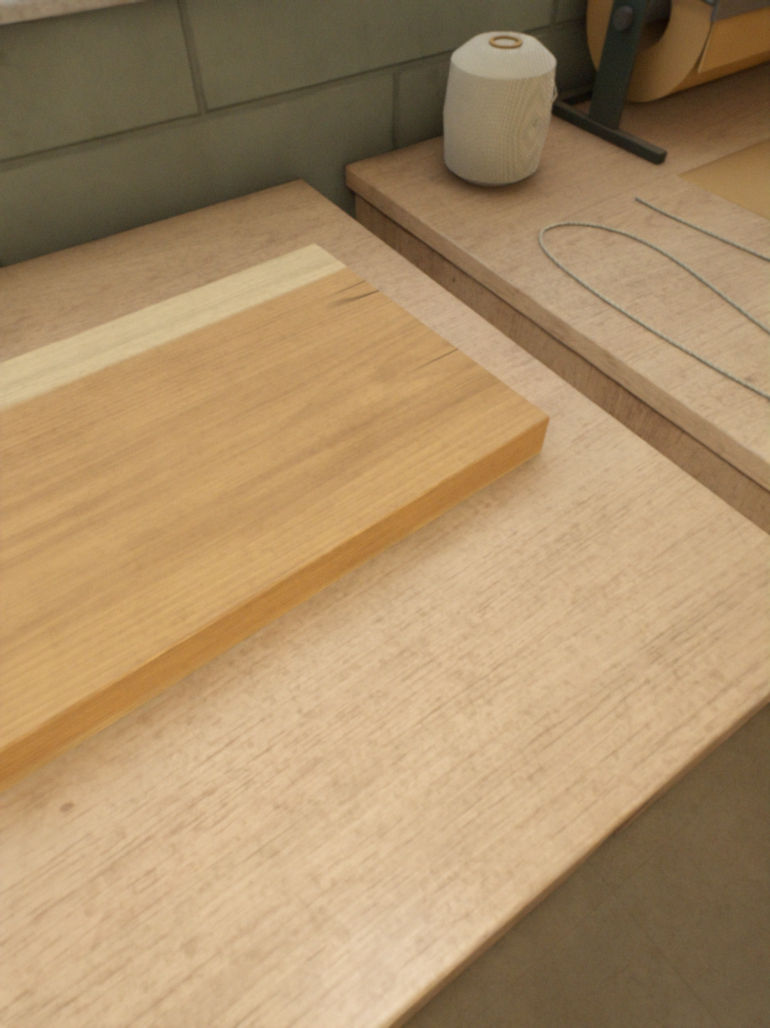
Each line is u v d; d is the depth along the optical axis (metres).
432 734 0.323
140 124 0.565
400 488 0.378
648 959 0.895
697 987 0.877
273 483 0.380
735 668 0.346
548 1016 0.856
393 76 0.667
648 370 0.493
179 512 0.366
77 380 0.433
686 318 0.533
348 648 0.351
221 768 0.312
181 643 0.319
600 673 0.343
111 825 0.297
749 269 0.577
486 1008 0.861
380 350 0.455
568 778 0.311
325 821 0.298
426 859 0.289
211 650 0.339
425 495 0.378
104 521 0.362
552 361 0.583
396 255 0.588
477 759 0.316
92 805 0.302
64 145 0.543
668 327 0.525
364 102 0.667
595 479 0.426
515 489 0.420
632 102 0.797
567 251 0.594
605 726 0.326
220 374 0.438
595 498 0.416
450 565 0.384
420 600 0.369
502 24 0.700
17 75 0.498
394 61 0.658
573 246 0.599
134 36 0.524
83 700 0.300
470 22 0.678
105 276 0.564
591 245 0.600
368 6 0.611
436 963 0.266
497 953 0.897
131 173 0.585
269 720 0.327
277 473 0.384
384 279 0.565
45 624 0.323
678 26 0.649
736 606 0.369
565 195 0.657
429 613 0.364
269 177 0.660
